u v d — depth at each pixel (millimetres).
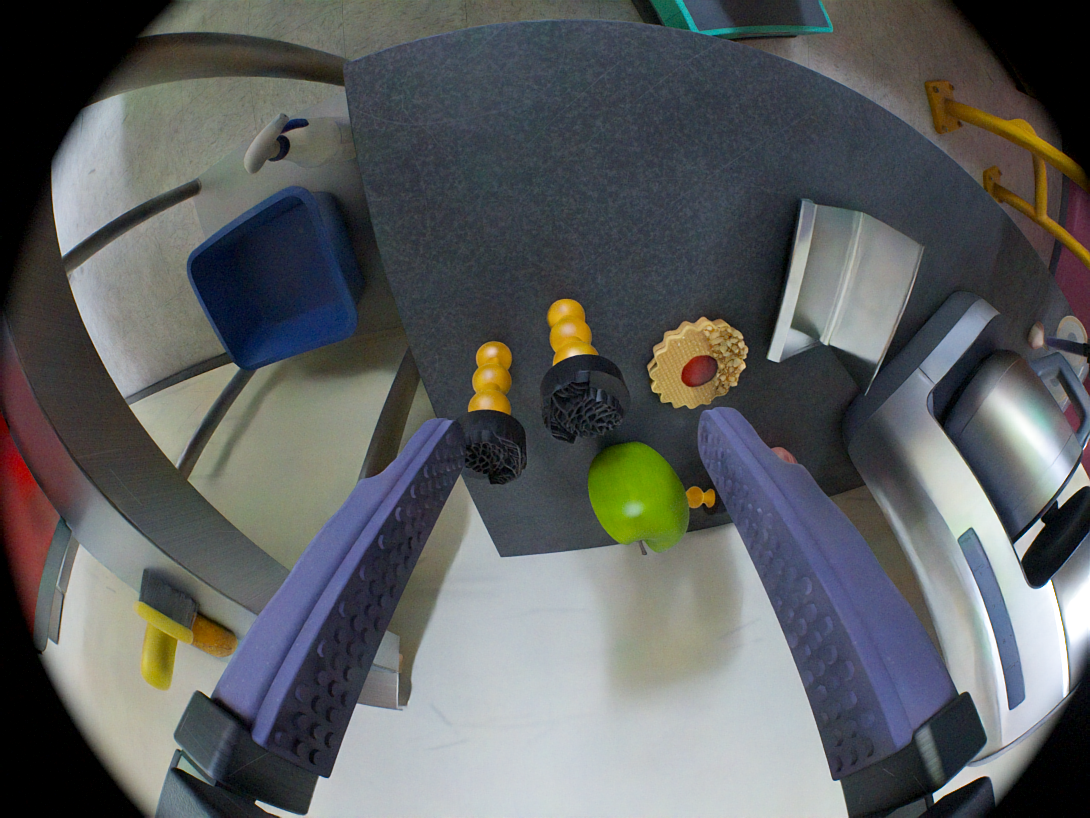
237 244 479
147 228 447
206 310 444
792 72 85
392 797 178
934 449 169
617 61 92
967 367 165
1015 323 190
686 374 202
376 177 116
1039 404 89
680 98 104
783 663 266
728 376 208
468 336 182
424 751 224
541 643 314
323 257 566
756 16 275
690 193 137
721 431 87
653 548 220
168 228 499
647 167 128
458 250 148
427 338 179
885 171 113
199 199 368
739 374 220
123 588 245
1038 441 87
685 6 288
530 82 97
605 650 305
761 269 166
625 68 94
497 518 312
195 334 796
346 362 717
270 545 384
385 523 62
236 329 536
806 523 51
